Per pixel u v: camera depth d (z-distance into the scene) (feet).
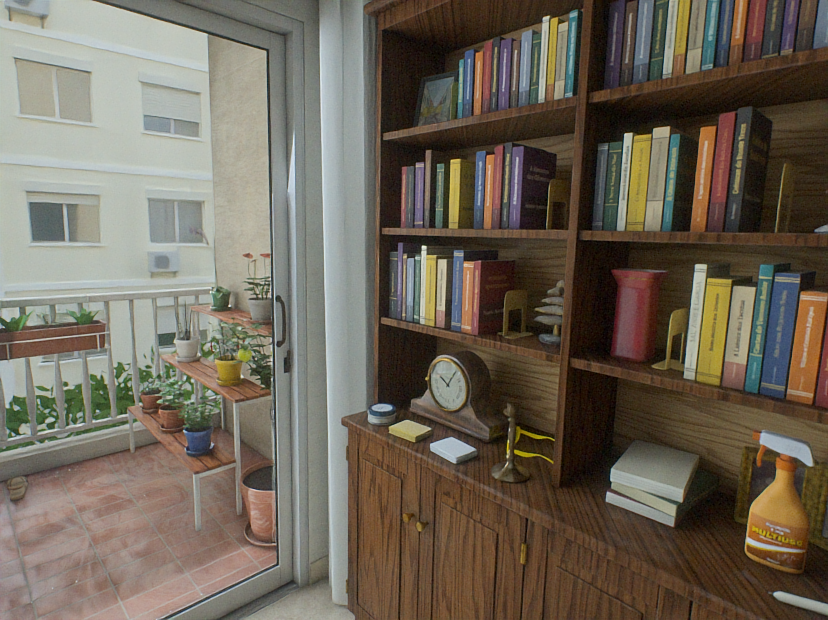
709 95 3.326
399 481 4.845
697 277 3.259
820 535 3.317
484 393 5.079
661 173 3.379
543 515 3.626
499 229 4.252
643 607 3.186
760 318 3.022
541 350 4.086
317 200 5.945
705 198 3.191
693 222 3.254
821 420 2.773
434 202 5.035
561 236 3.831
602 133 3.798
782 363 2.967
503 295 4.830
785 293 2.928
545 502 3.789
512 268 4.880
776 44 2.896
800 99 3.367
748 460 3.509
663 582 3.027
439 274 4.930
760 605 2.771
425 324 5.110
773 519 3.053
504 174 4.307
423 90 5.333
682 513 3.494
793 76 2.904
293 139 5.675
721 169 3.117
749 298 3.061
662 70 3.368
